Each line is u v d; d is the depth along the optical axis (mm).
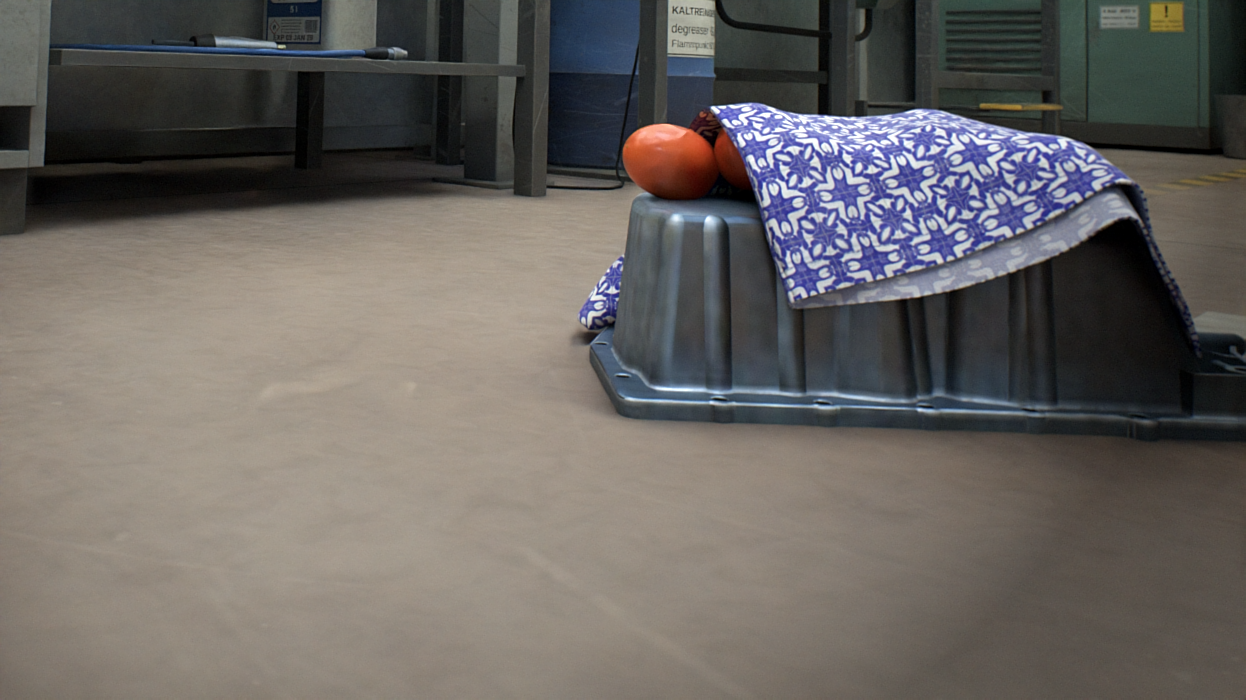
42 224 1487
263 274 1177
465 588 476
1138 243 737
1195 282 1293
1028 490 611
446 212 1732
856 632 448
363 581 480
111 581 474
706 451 659
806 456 656
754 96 3864
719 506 575
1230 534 558
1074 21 4221
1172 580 504
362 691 395
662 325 751
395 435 672
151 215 1604
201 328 929
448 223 1609
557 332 951
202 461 619
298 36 2196
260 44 1908
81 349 851
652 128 841
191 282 1123
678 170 829
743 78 3545
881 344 735
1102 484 623
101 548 505
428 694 395
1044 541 543
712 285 749
